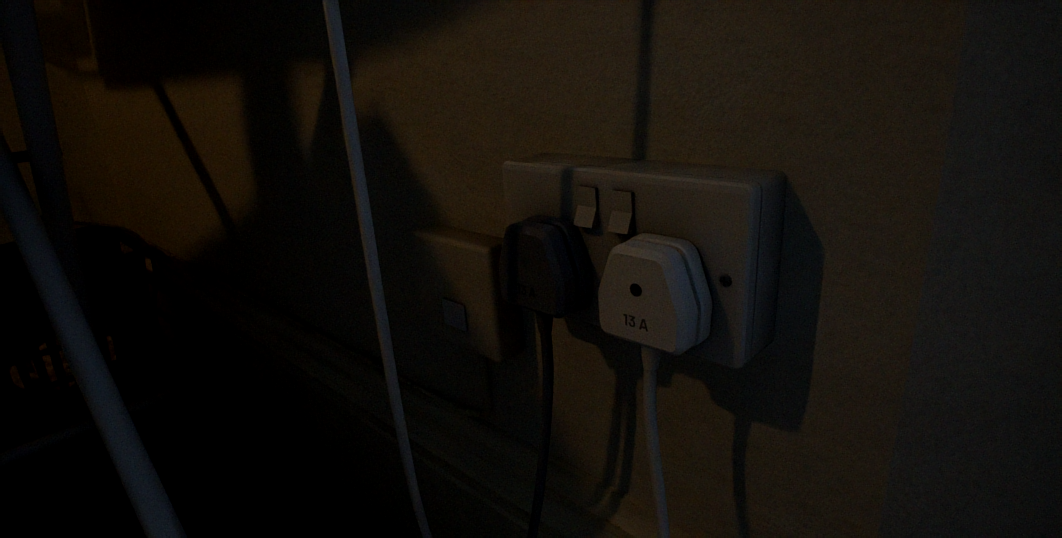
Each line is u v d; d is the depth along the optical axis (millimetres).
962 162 220
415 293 512
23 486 809
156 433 912
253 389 863
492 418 487
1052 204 219
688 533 366
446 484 530
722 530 351
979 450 258
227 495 764
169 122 844
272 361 764
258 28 570
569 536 421
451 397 522
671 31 281
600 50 312
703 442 342
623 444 389
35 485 810
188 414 958
